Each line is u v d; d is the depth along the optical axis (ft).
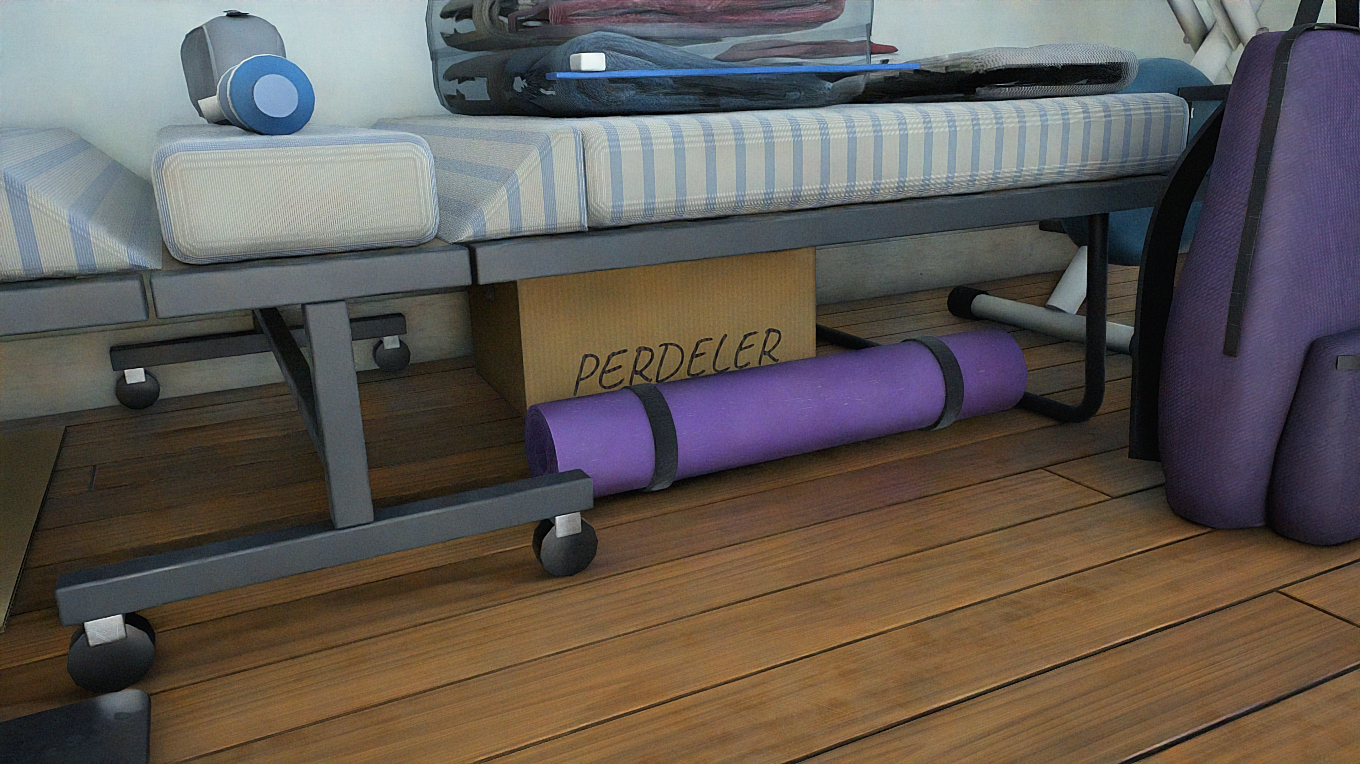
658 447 3.347
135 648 2.434
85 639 2.380
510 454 3.947
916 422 3.895
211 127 3.736
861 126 3.096
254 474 3.832
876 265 6.589
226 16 3.728
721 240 2.882
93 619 2.369
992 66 3.452
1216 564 2.879
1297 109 2.782
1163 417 3.124
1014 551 2.990
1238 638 2.505
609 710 2.284
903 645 2.508
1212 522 3.076
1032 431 4.008
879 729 2.198
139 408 4.707
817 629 2.594
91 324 2.229
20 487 3.721
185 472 3.881
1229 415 2.945
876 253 6.567
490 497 2.753
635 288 4.359
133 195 3.513
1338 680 2.326
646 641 2.564
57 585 2.343
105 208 2.693
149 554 3.180
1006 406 4.115
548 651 2.535
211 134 2.794
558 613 2.718
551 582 2.893
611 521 3.292
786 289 4.675
